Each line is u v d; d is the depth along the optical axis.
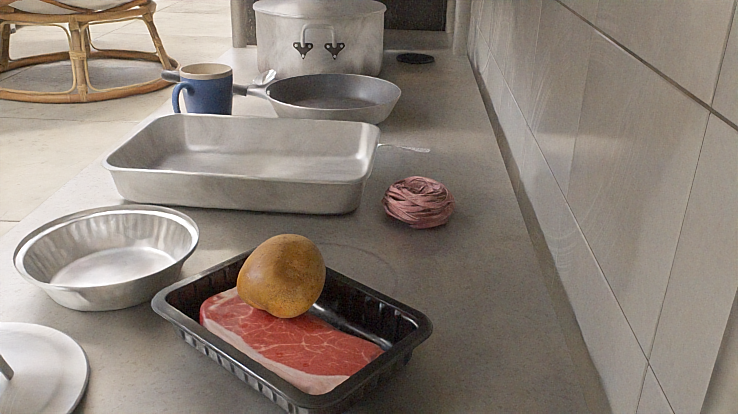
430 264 0.771
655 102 0.518
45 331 0.623
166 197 0.879
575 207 0.737
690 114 0.454
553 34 0.888
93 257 0.767
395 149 1.120
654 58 0.524
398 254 0.790
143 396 0.558
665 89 0.499
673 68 0.486
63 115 2.012
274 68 1.504
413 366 0.602
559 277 0.795
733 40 0.398
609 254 0.612
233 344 0.584
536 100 0.981
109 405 0.548
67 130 1.887
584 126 0.716
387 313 0.621
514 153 1.152
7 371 0.540
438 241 0.823
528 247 0.814
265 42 1.501
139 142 0.985
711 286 0.412
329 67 1.471
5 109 2.054
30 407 0.523
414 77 1.572
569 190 0.767
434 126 1.237
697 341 0.427
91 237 0.774
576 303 0.716
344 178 0.997
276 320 0.617
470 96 1.431
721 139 0.408
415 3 2.372
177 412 0.542
